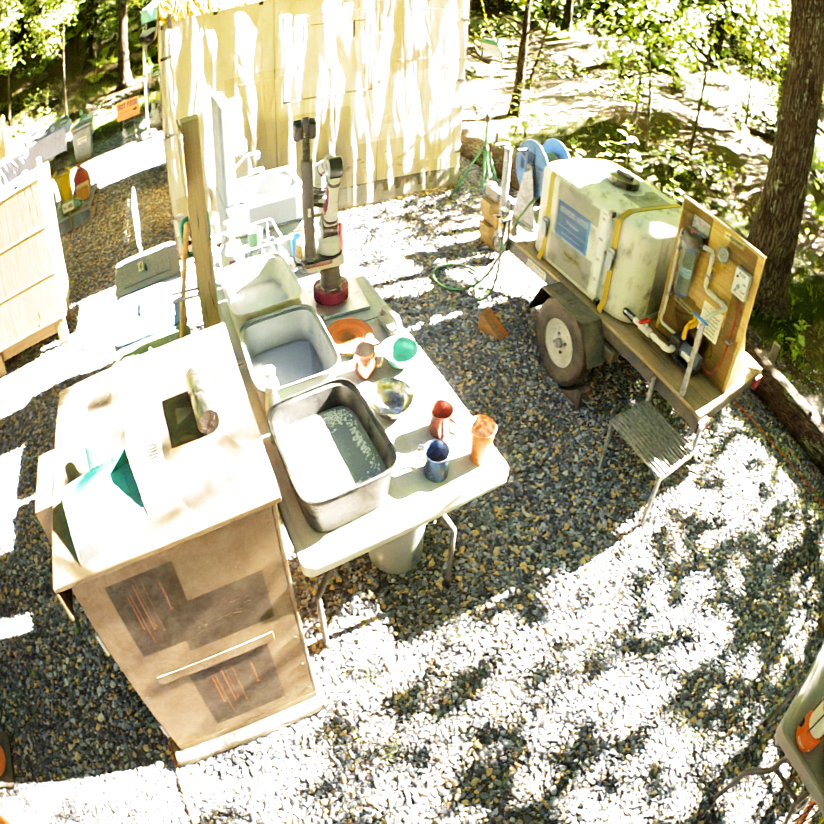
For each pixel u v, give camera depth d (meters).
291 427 1.739
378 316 2.273
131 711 1.750
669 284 2.773
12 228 2.654
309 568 1.484
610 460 2.926
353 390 1.778
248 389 1.976
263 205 2.875
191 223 1.662
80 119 8.086
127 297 2.677
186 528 1.179
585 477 2.828
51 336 3.492
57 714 1.611
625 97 7.898
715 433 3.118
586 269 3.100
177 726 1.553
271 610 1.497
